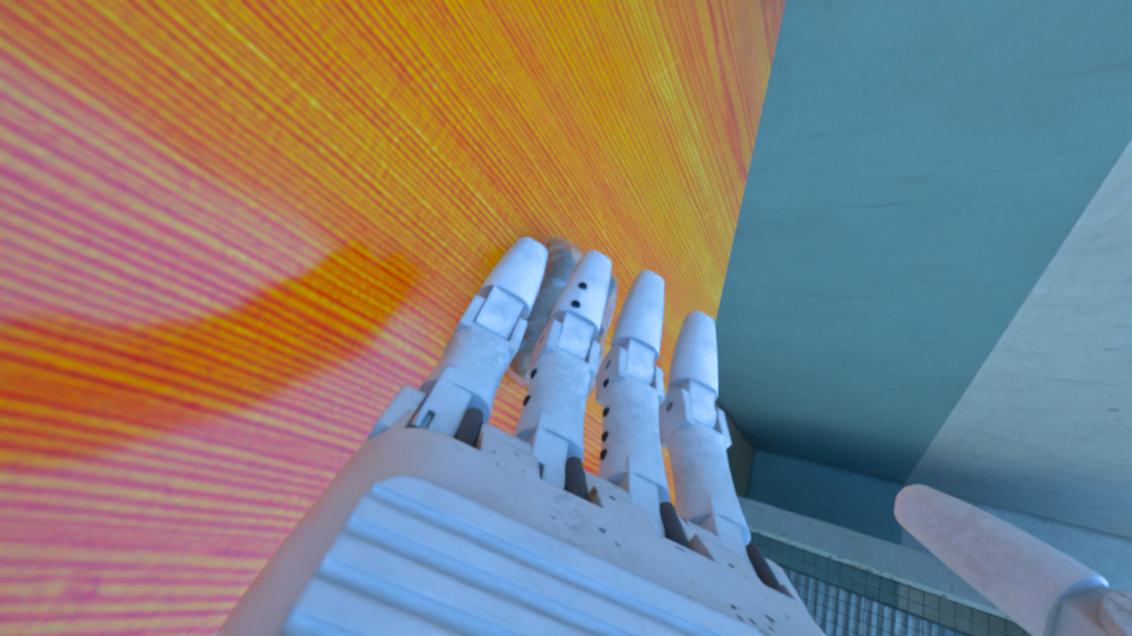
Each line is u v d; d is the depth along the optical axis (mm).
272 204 110
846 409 2410
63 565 85
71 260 83
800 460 4142
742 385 2610
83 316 85
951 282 1175
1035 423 1812
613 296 258
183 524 100
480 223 168
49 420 82
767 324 1757
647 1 267
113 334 89
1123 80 646
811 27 713
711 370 127
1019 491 2812
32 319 80
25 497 81
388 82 133
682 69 319
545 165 198
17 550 80
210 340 102
